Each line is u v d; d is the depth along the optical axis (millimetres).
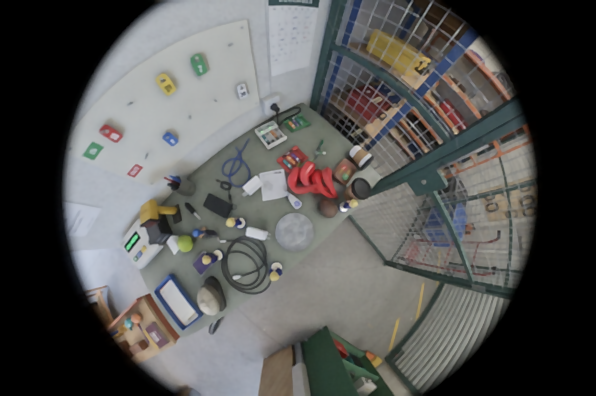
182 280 371
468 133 191
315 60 438
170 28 86
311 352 783
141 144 219
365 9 238
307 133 609
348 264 1300
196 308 336
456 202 940
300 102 667
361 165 538
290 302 1132
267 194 513
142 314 276
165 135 264
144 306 298
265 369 685
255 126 601
